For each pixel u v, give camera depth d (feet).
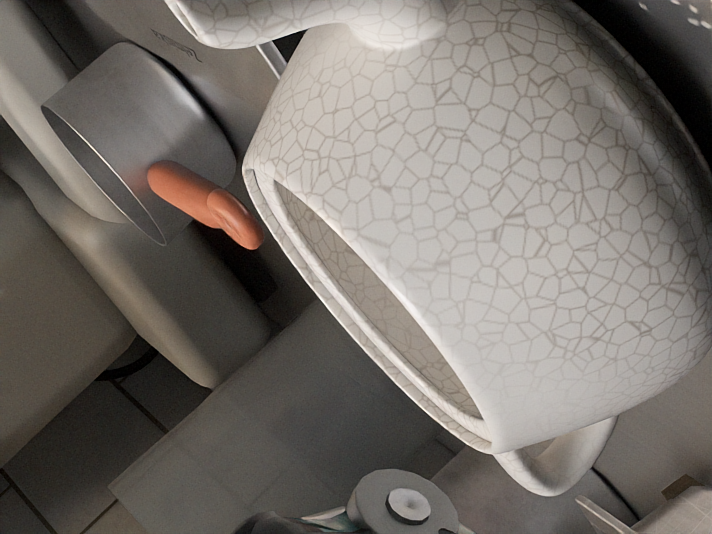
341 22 1.334
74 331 3.657
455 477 2.637
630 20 1.376
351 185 1.354
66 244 3.569
